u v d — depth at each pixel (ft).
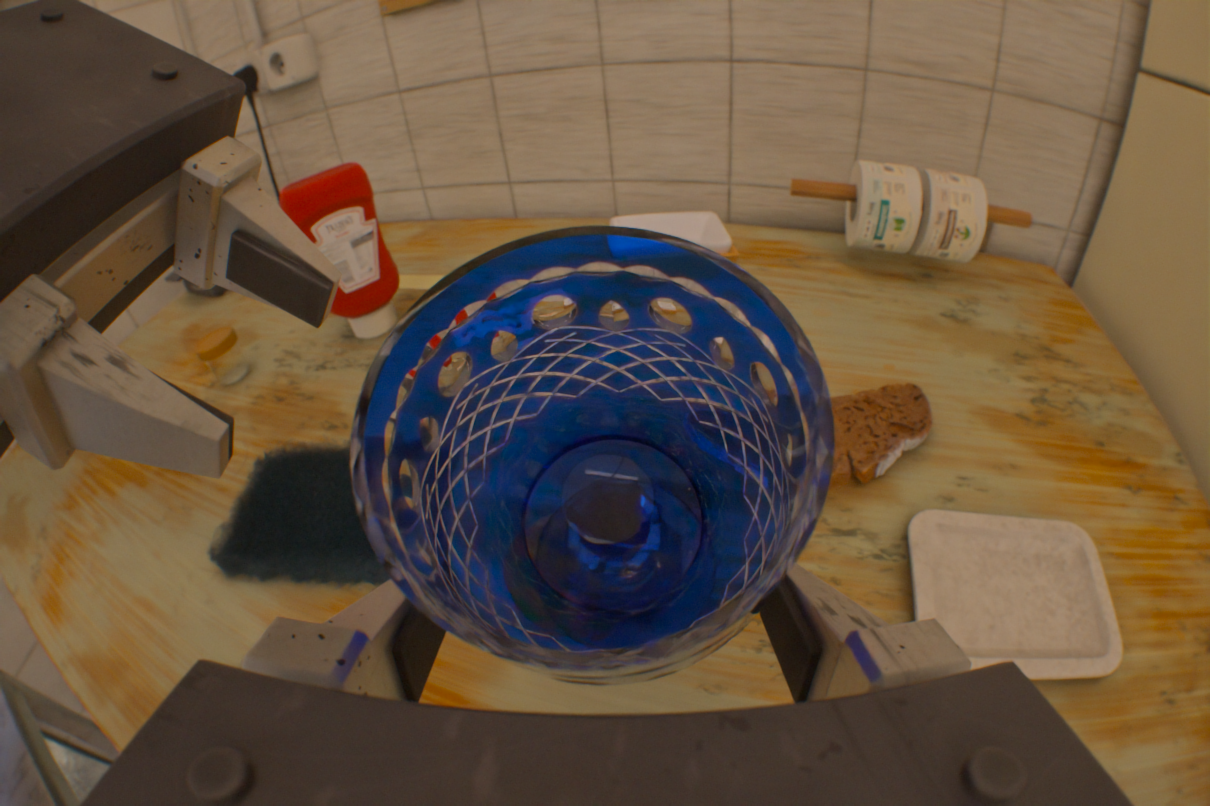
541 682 0.708
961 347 1.250
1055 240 1.567
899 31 1.308
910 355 1.240
